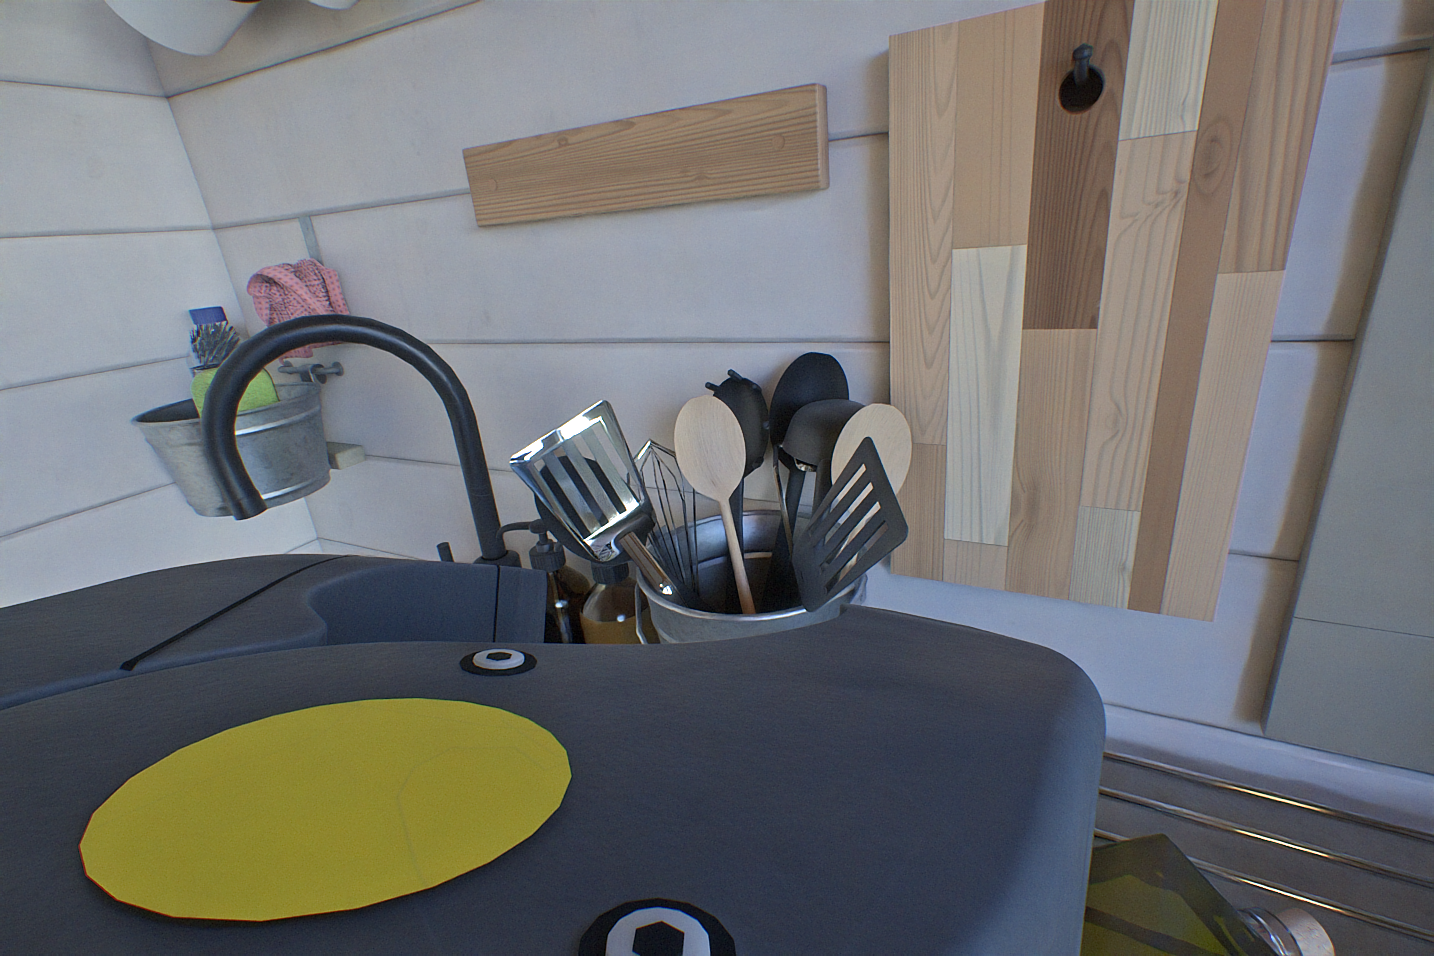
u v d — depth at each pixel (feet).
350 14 2.075
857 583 1.530
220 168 2.623
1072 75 1.297
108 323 2.520
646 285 1.937
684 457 1.660
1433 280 1.164
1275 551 1.463
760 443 1.873
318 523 3.240
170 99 2.619
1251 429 1.327
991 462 1.581
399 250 2.339
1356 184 1.207
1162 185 1.256
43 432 2.396
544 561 2.063
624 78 1.751
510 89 1.916
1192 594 1.483
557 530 1.573
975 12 1.367
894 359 1.599
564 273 2.053
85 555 2.527
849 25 1.476
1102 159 1.282
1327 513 1.346
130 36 2.507
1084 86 1.311
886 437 1.495
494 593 0.324
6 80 2.257
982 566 1.683
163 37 2.044
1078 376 1.433
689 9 1.617
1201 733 1.672
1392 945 1.304
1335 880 1.427
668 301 1.923
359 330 1.916
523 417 2.354
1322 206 1.236
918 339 1.557
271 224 2.611
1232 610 1.542
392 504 2.901
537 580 0.394
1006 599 1.782
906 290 1.531
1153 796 1.652
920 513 1.708
